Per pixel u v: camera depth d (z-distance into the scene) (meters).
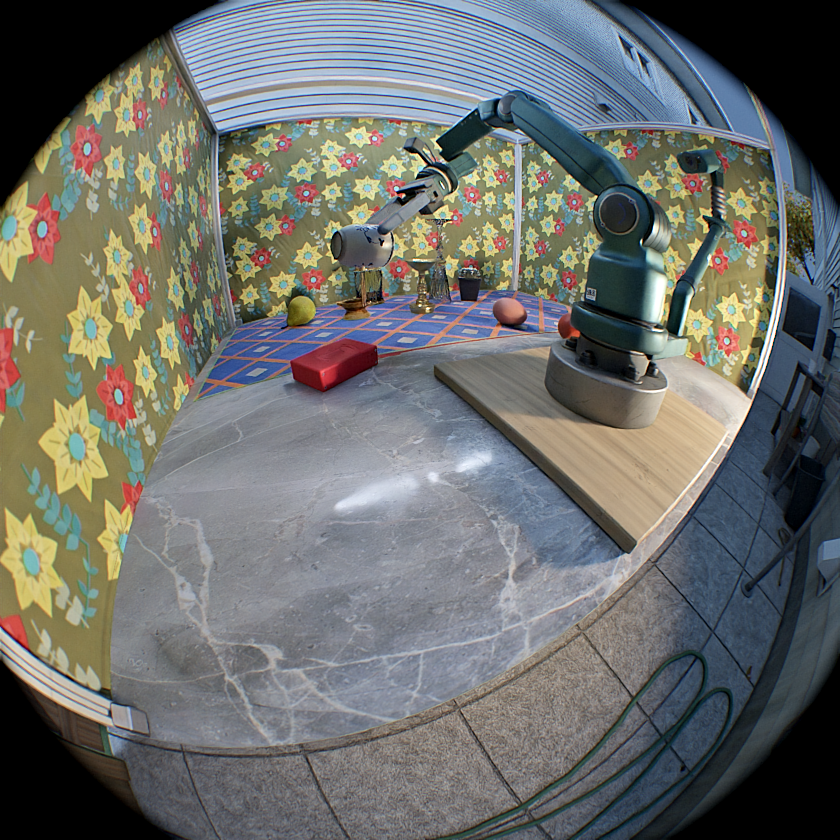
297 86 0.291
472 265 0.965
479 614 0.141
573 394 0.270
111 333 0.173
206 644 0.111
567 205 0.694
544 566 0.162
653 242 0.176
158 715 0.060
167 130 0.152
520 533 0.184
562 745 0.416
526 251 0.948
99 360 0.154
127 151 0.091
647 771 0.218
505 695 0.585
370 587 0.156
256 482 0.225
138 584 0.129
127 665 0.076
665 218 0.163
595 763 0.330
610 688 0.528
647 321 0.213
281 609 0.139
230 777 0.268
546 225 0.810
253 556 0.167
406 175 0.694
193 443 0.270
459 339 0.505
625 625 0.692
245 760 0.343
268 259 0.691
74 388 0.117
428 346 0.478
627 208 0.165
